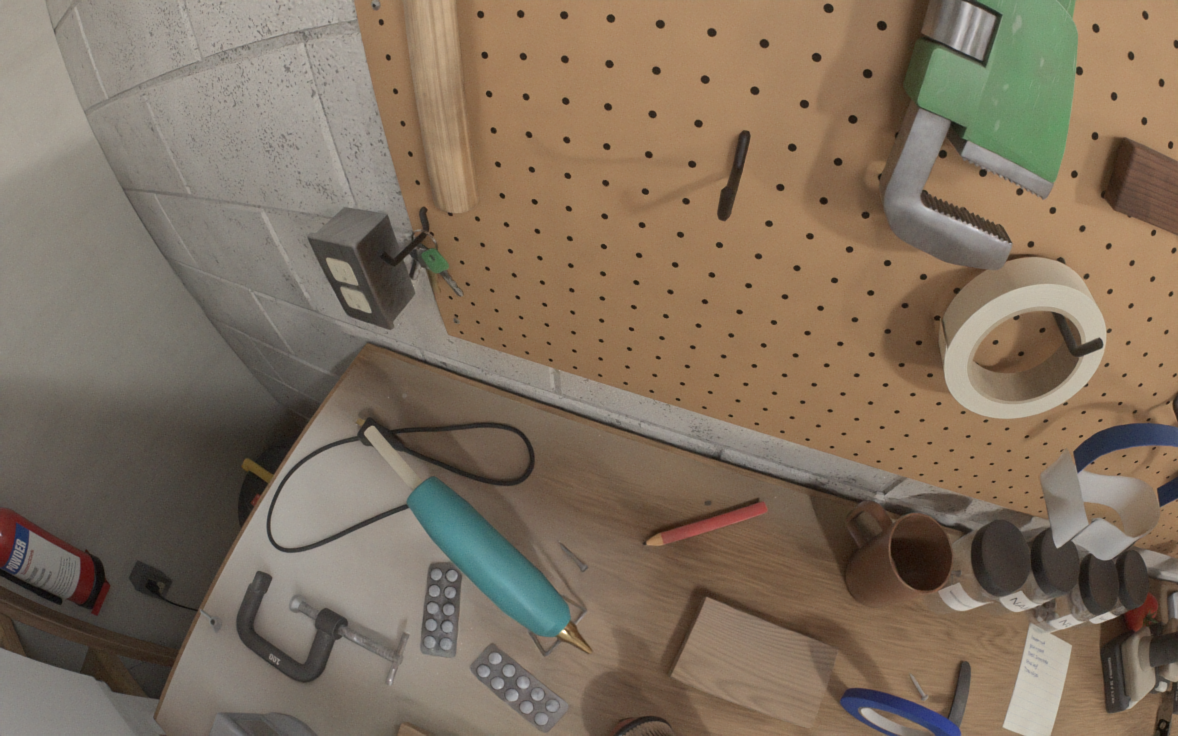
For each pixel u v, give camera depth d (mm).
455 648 380
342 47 257
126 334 667
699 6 169
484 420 532
